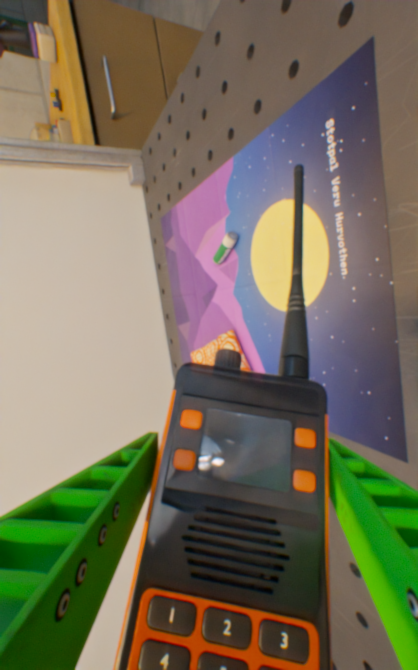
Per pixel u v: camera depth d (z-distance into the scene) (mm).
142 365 631
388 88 198
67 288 565
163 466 106
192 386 116
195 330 521
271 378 120
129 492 93
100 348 593
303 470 102
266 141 300
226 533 100
